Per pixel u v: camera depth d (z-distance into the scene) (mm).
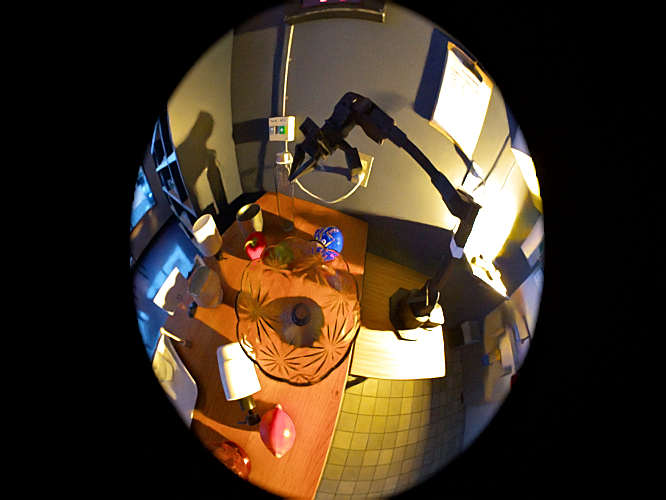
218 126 307
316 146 204
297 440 108
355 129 361
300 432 121
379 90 250
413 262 648
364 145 389
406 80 195
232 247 352
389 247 640
